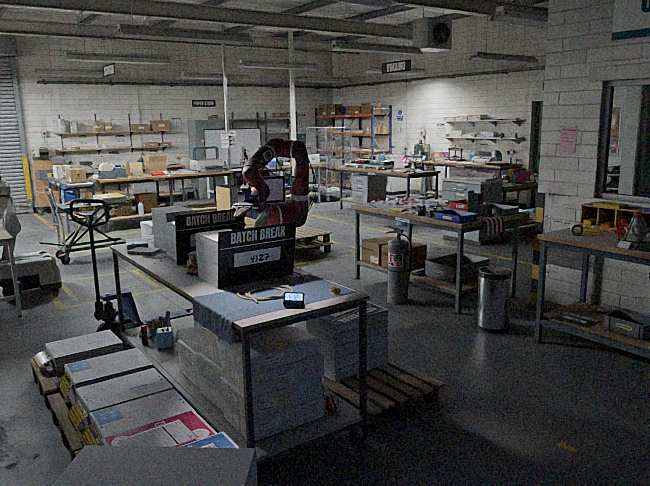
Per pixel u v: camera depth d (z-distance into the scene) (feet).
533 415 11.295
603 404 11.660
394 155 44.375
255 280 10.663
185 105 43.831
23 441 10.676
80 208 24.061
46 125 38.481
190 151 44.274
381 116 46.515
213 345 10.300
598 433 10.597
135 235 30.250
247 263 10.440
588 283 15.988
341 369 11.927
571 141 15.824
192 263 11.457
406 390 11.470
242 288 10.118
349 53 46.874
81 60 27.837
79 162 40.080
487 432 10.720
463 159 38.833
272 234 10.553
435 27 27.649
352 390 12.500
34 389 12.788
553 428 10.805
